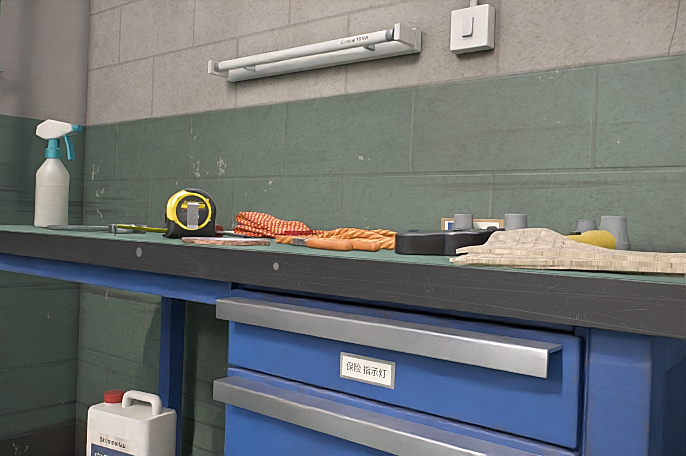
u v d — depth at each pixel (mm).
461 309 581
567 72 1252
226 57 1873
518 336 586
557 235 708
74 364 2341
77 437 2341
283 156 1723
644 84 1164
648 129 1158
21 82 2163
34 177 2207
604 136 1206
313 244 833
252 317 753
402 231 1482
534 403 575
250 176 1801
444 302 592
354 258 658
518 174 1310
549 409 566
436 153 1430
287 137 1715
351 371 701
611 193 1196
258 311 747
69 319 2320
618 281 497
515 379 587
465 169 1385
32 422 2227
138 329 2119
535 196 1287
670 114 1136
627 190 1179
